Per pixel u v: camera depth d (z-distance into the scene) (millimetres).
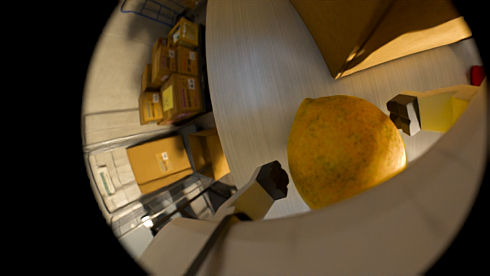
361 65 68
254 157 130
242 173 138
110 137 432
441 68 61
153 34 897
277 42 108
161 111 913
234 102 128
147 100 747
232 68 124
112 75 432
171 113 831
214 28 125
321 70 102
